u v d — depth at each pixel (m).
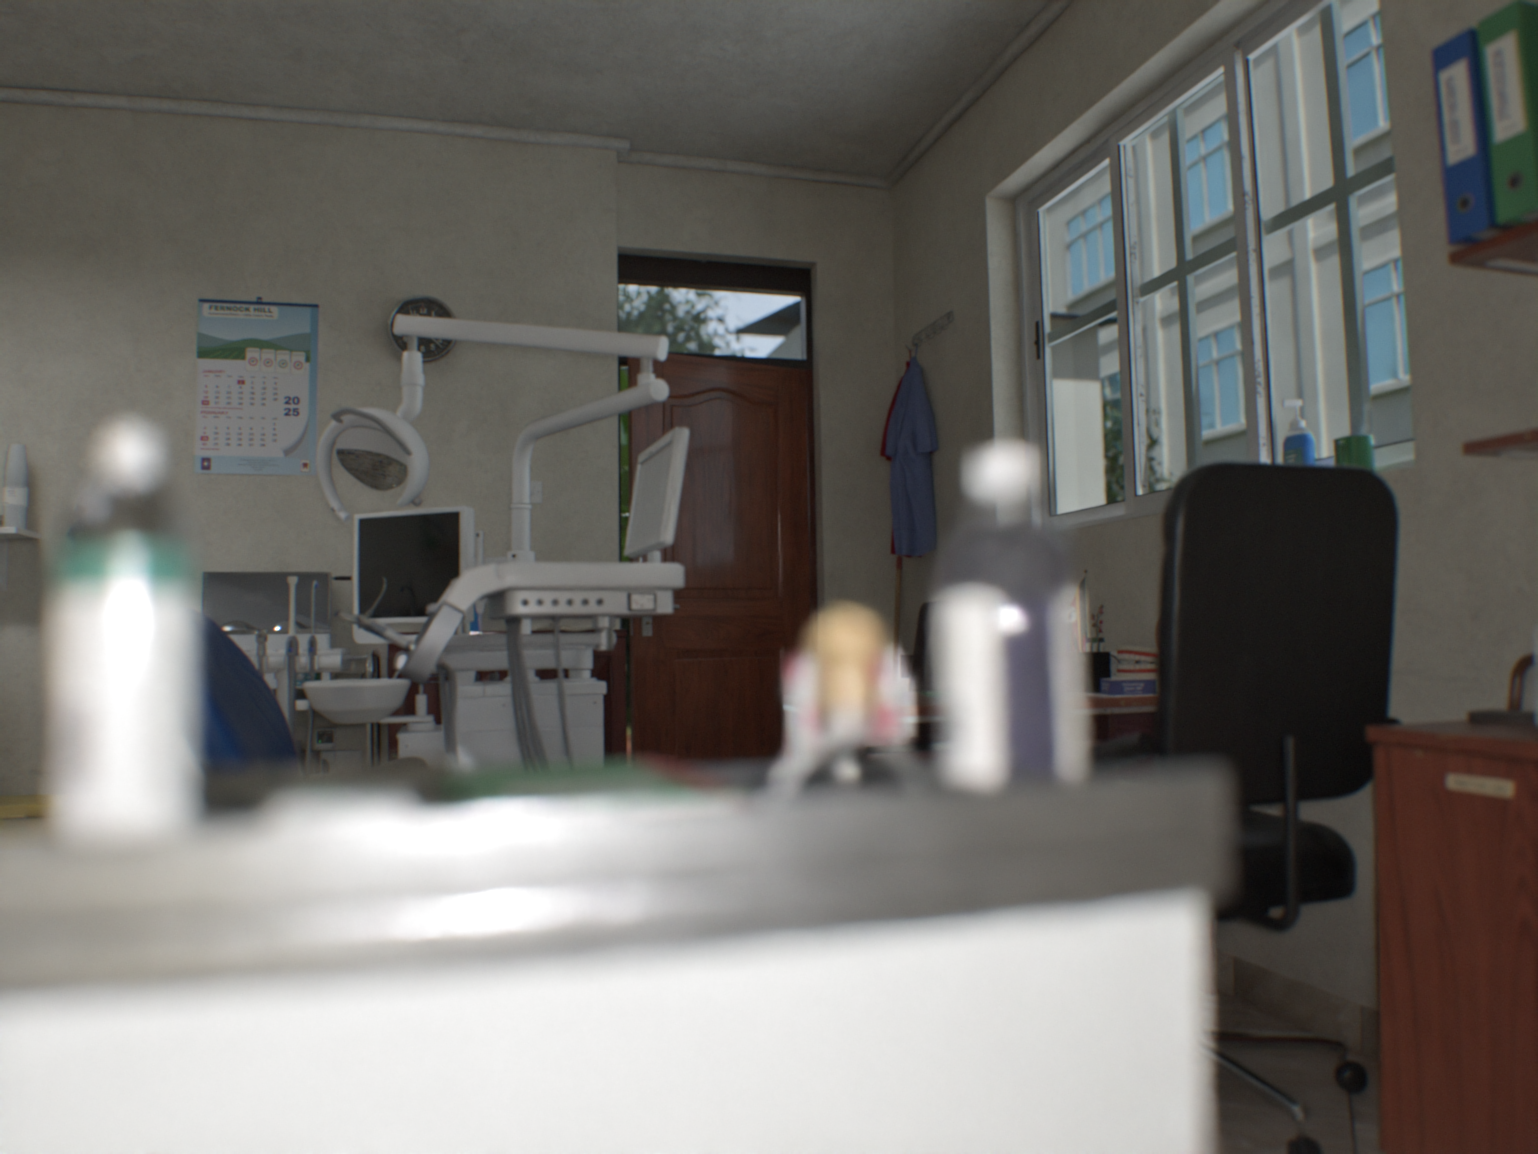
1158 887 0.511
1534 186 1.549
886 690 0.694
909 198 4.540
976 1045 0.492
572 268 4.229
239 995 0.409
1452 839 1.522
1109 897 0.504
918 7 3.393
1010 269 3.890
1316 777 1.831
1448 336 2.028
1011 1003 0.498
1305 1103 1.981
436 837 0.423
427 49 3.576
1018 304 3.891
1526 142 1.558
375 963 0.414
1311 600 1.803
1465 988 1.493
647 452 2.467
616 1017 0.448
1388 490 1.837
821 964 0.474
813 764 0.886
